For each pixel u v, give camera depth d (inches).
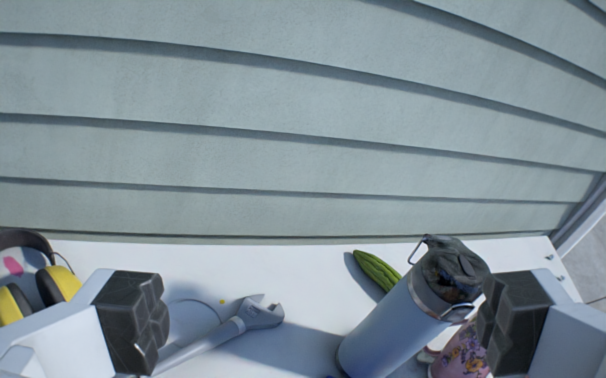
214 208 28.58
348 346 22.81
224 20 19.28
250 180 27.21
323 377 23.29
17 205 23.92
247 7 19.17
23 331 2.74
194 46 20.22
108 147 22.90
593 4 23.22
